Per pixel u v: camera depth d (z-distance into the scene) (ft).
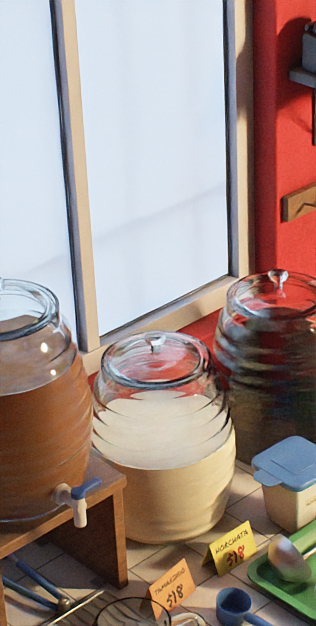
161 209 8.519
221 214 8.904
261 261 9.120
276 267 9.044
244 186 8.839
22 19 7.329
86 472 7.415
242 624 7.429
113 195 8.206
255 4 8.319
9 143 7.550
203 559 7.801
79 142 7.787
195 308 8.918
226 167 8.777
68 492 6.988
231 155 8.732
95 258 8.281
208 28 8.268
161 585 7.495
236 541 7.822
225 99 8.559
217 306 9.058
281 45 8.351
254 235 9.068
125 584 7.711
